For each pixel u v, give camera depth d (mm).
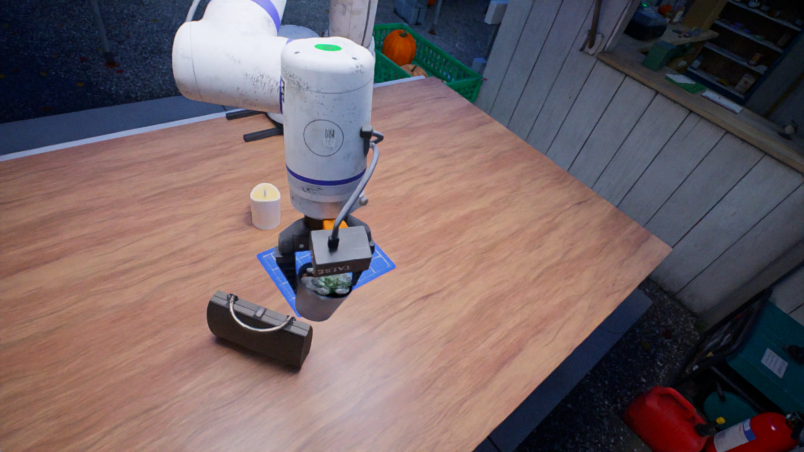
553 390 1910
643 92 2264
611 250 1353
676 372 2102
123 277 921
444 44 4737
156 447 708
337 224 428
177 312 891
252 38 511
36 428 688
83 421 711
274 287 987
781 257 1962
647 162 2372
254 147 1342
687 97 2111
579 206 1492
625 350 2170
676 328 2359
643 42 3148
